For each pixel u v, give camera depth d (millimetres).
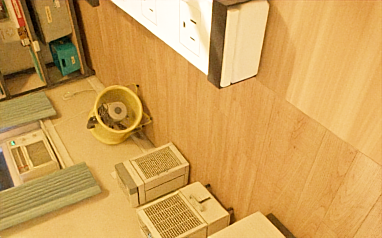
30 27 3029
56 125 3100
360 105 194
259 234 1511
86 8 3042
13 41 3472
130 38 2406
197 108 1927
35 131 3181
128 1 336
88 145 2894
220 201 2124
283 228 1600
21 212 2254
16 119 2979
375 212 1121
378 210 1108
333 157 1190
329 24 192
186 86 1943
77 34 3271
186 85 1939
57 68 3810
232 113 1637
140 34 2229
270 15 227
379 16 167
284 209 1561
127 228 2297
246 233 1517
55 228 2318
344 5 180
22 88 3550
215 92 1701
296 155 1352
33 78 3680
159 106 2411
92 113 2816
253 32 226
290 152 1377
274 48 235
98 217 2369
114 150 2839
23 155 2816
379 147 193
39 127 3200
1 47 3452
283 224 1614
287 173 1444
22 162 2729
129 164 2288
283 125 1353
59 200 2329
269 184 1592
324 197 1304
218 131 1819
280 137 1397
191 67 1813
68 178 2492
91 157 2791
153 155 2343
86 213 2397
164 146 2395
